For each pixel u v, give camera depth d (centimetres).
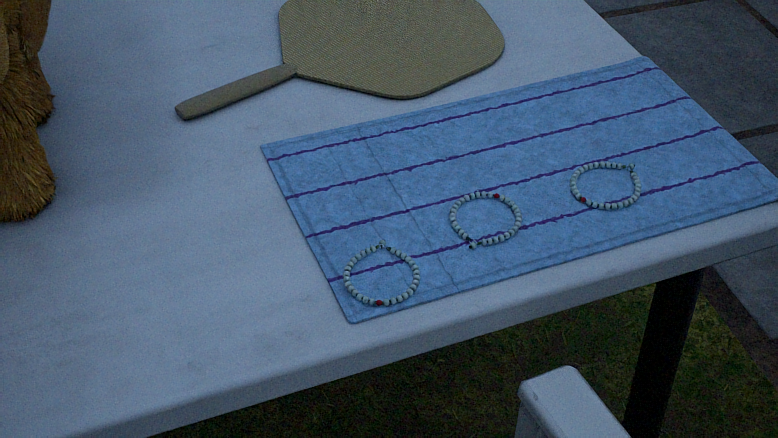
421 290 75.4
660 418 102.2
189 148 88.2
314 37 100.3
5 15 71.3
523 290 75.8
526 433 76.9
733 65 227.8
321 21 102.6
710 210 82.1
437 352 166.1
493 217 81.4
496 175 85.3
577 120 91.0
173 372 70.0
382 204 82.5
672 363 96.4
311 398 159.1
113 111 92.1
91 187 84.3
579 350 166.5
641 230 80.4
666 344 94.6
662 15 243.4
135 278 76.6
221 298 75.1
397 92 93.5
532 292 75.7
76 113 91.9
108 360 70.7
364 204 82.5
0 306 74.4
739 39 235.7
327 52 98.3
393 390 160.3
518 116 91.4
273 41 100.8
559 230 80.3
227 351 71.4
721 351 166.5
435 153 87.4
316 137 89.0
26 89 78.9
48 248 78.9
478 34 101.1
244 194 83.7
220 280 76.5
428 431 154.6
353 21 102.6
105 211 82.1
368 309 74.0
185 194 83.7
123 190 84.1
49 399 68.2
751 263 181.3
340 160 86.7
